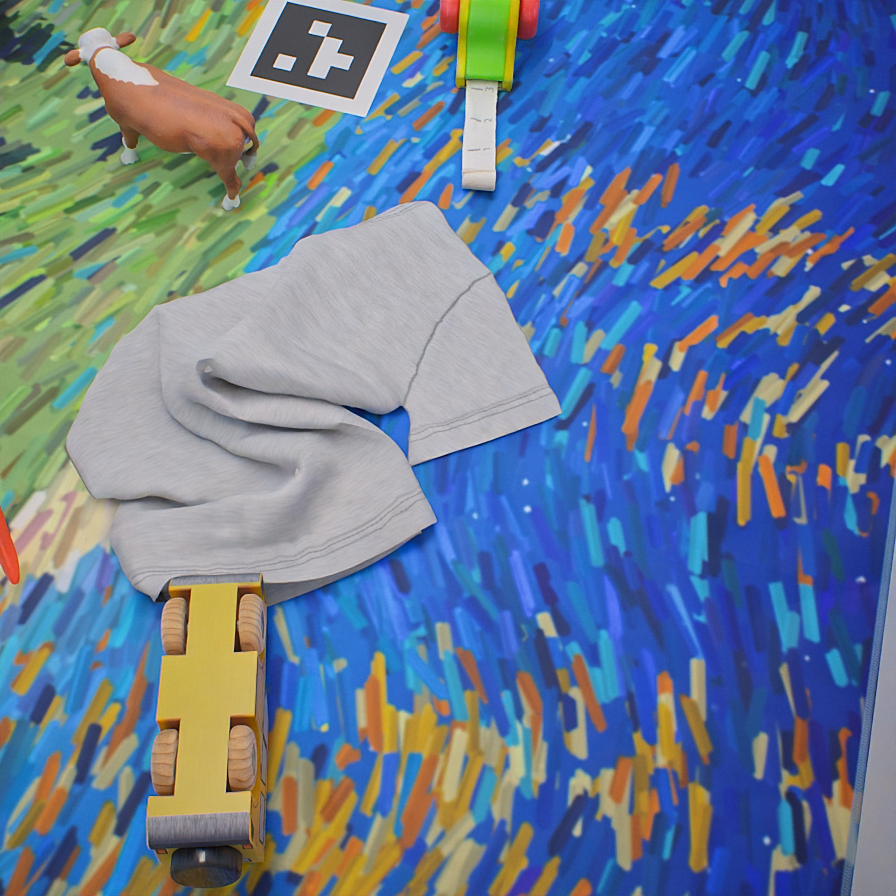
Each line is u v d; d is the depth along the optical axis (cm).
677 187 77.3
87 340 71.4
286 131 79.3
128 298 72.9
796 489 67.2
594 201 76.7
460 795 59.1
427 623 63.3
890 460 68.1
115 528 64.4
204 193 76.8
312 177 77.5
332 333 69.8
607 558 65.1
